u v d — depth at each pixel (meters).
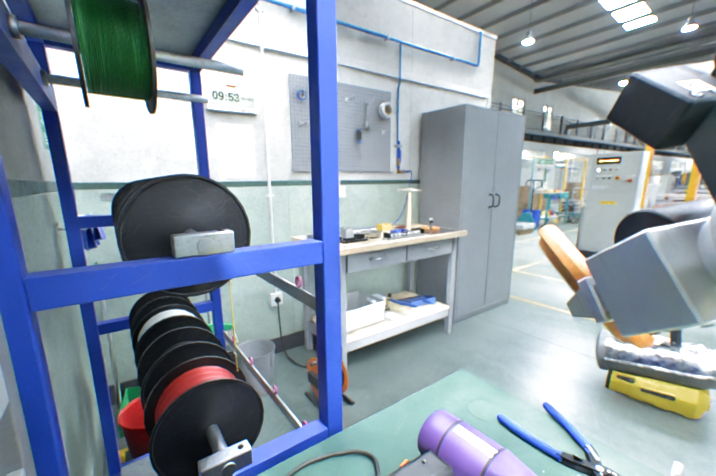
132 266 0.411
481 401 0.661
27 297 0.361
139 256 0.509
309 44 0.523
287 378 2.160
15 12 0.781
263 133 2.173
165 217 0.521
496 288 3.253
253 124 2.126
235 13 0.775
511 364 2.288
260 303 2.353
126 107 1.740
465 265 2.893
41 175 0.998
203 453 0.619
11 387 0.298
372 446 0.552
